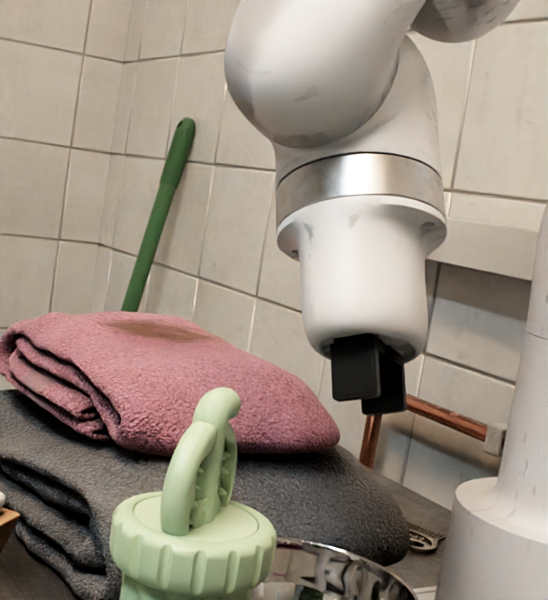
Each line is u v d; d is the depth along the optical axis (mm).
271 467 562
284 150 412
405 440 870
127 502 334
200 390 545
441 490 824
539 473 476
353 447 936
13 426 613
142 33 1465
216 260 1203
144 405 511
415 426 860
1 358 665
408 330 385
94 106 1508
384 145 394
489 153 804
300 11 366
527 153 766
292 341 1042
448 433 822
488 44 813
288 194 407
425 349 859
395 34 372
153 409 513
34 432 595
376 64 372
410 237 399
